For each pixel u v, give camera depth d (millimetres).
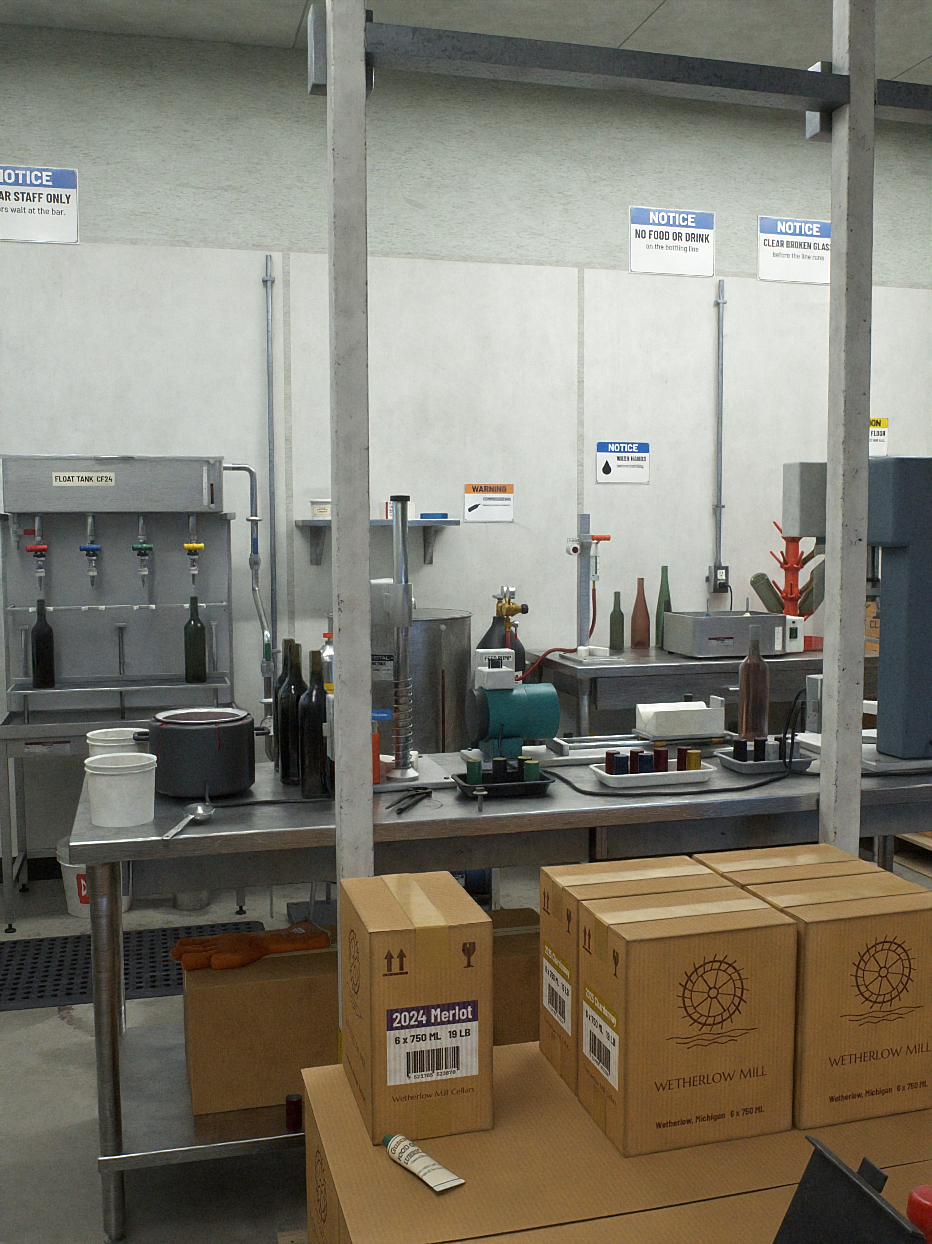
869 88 2264
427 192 4715
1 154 4303
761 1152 1678
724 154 5026
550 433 4929
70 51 4333
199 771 2369
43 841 4542
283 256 4592
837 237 2307
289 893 4386
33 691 3951
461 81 4713
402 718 2484
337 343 2044
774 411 5183
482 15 4251
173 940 3846
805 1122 1740
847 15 2245
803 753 2695
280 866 2324
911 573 2622
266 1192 2391
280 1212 2320
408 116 4671
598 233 4911
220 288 4542
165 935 3909
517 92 4775
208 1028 2299
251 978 2335
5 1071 2928
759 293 5119
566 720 5052
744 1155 1671
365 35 2015
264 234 4568
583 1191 1586
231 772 2399
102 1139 2152
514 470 4902
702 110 4984
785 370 5181
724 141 5021
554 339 4900
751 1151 1682
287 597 4705
